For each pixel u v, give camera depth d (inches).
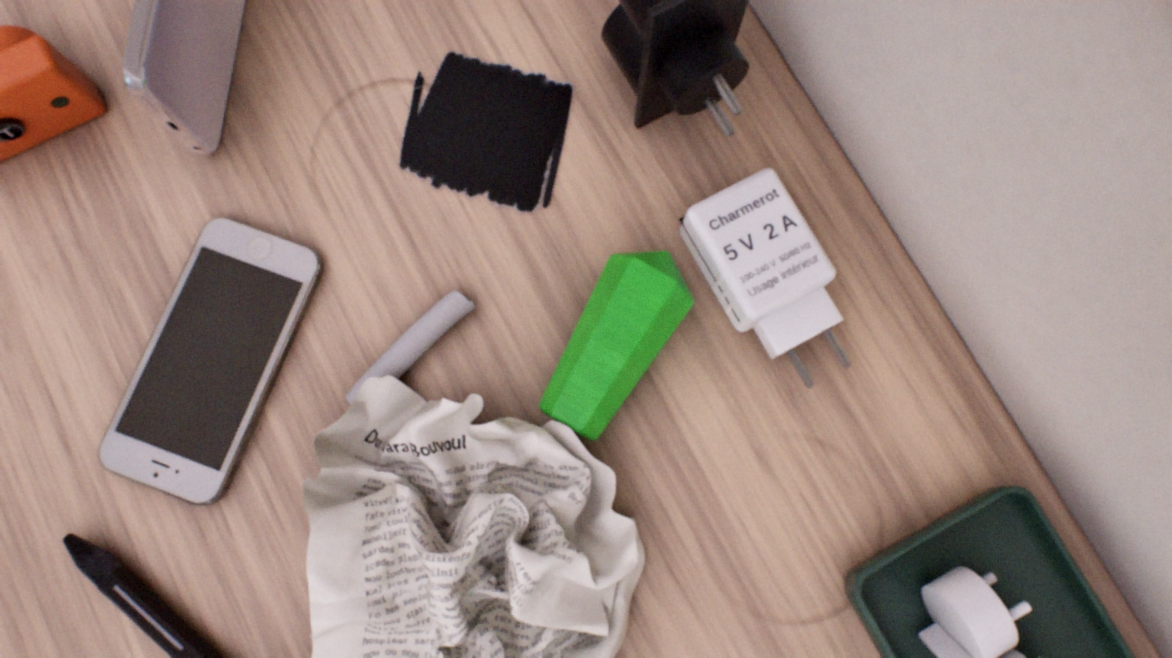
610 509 13.89
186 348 15.16
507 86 16.53
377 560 13.70
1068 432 14.08
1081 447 13.95
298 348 15.50
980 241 13.79
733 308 15.02
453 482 14.50
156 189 16.06
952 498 15.11
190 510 14.90
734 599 14.70
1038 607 14.64
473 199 16.11
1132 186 10.38
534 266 15.86
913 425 15.36
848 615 14.69
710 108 14.86
